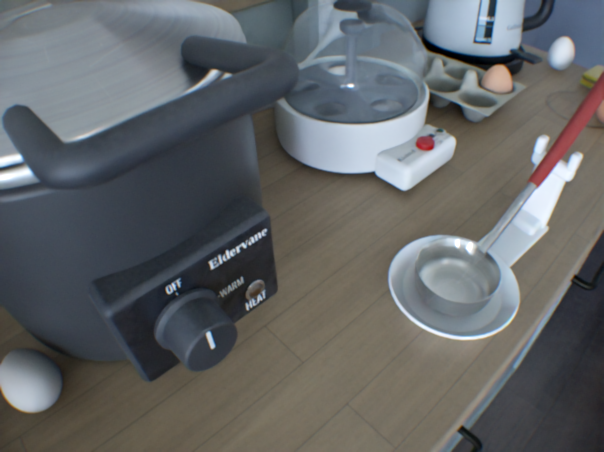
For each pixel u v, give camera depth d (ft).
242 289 0.926
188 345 0.749
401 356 1.012
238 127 0.844
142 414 0.922
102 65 0.665
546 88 1.983
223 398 0.950
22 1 1.450
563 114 1.802
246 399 0.948
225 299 0.902
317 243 1.287
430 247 1.143
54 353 1.034
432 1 2.026
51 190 0.614
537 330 3.095
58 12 0.780
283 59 0.525
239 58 0.589
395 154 1.384
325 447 0.865
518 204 1.106
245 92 0.484
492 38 1.938
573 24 4.654
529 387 3.890
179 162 0.717
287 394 0.954
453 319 1.064
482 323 1.049
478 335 0.987
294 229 1.332
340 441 0.873
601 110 1.683
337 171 1.466
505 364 0.984
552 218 1.329
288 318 1.102
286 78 0.515
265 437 0.884
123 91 0.638
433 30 2.071
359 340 1.049
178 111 0.445
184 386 0.972
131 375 0.992
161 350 0.839
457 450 3.521
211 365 0.817
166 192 0.726
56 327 0.840
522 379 3.956
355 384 0.966
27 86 0.627
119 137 0.413
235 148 0.849
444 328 1.044
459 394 0.934
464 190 1.440
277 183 1.495
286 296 1.152
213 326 0.763
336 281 1.183
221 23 0.854
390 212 1.373
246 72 0.498
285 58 0.530
